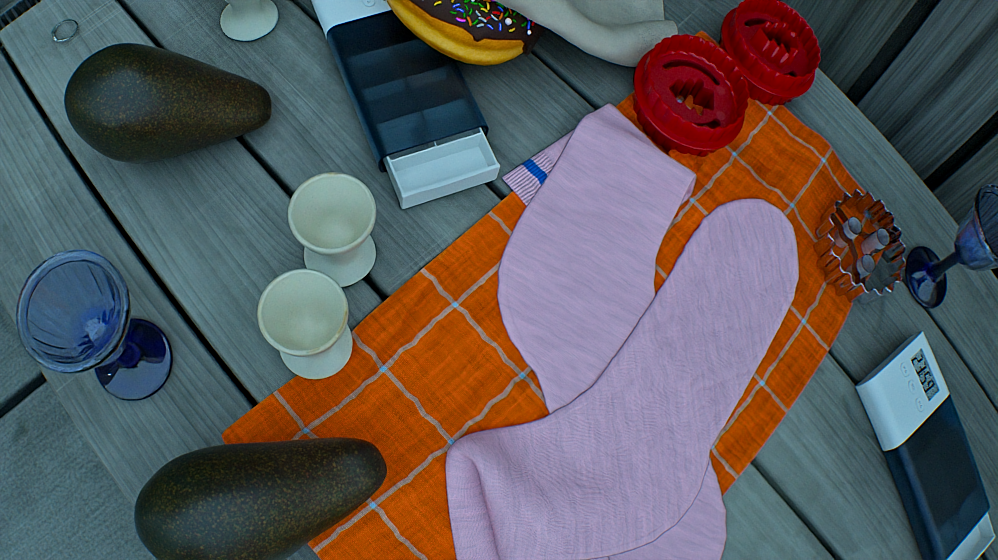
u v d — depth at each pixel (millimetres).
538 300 377
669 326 367
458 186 400
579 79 438
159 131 374
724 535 320
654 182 389
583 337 368
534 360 364
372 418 356
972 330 358
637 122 423
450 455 341
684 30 456
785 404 349
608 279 379
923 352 336
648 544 321
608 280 379
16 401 920
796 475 333
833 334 364
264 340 375
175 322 380
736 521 325
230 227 402
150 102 366
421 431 352
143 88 363
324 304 344
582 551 315
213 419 358
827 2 497
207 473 288
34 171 419
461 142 405
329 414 358
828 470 332
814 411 347
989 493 309
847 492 325
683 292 376
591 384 358
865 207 388
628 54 418
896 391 327
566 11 386
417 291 383
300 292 342
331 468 302
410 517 333
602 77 439
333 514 299
